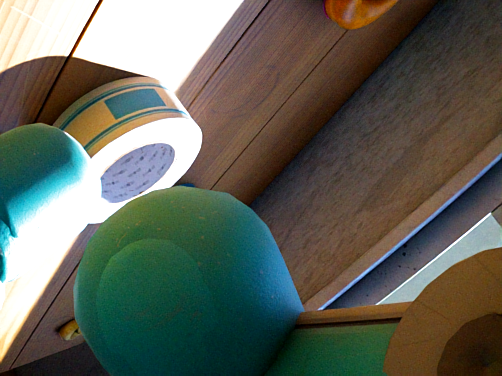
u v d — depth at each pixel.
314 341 0.054
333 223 0.790
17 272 0.085
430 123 0.686
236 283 0.050
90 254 0.055
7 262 0.081
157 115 0.382
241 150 0.647
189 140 0.433
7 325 0.633
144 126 0.372
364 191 0.755
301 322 0.059
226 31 0.423
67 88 0.359
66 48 0.327
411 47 0.689
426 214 0.674
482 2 0.623
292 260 0.840
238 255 0.051
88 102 0.374
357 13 0.446
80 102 0.375
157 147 0.458
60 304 0.690
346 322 0.053
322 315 0.058
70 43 0.325
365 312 0.053
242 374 0.053
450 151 0.674
